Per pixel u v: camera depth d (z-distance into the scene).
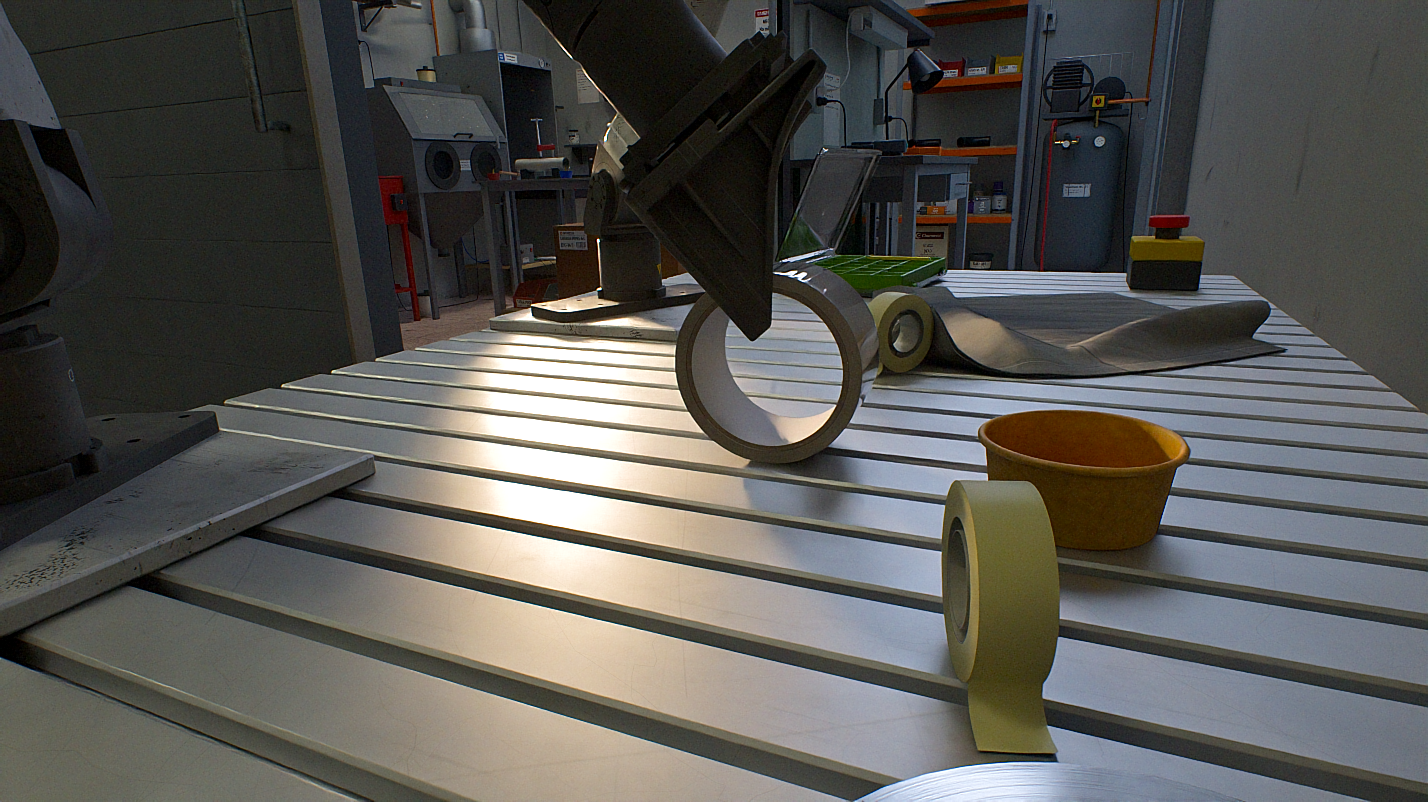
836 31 3.212
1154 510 0.286
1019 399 0.484
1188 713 0.201
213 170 1.386
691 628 0.250
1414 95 0.703
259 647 0.243
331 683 0.224
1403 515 0.310
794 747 0.194
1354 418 0.424
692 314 0.377
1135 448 0.322
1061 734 0.195
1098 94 4.568
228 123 1.335
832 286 0.371
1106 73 4.979
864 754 0.191
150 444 0.373
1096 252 4.849
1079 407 0.458
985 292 0.890
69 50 1.475
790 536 0.306
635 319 0.720
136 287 1.590
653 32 0.343
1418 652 0.223
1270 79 1.390
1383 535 0.293
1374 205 0.776
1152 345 0.575
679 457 0.396
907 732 0.198
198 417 0.415
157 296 1.566
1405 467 0.356
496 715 0.209
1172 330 0.589
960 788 0.160
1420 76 0.694
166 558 0.295
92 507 0.326
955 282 0.982
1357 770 0.182
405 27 5.374
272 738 0.206
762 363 0.596
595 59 0.354
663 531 0.314
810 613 0.252
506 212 5.570
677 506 0.345
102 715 0.213
